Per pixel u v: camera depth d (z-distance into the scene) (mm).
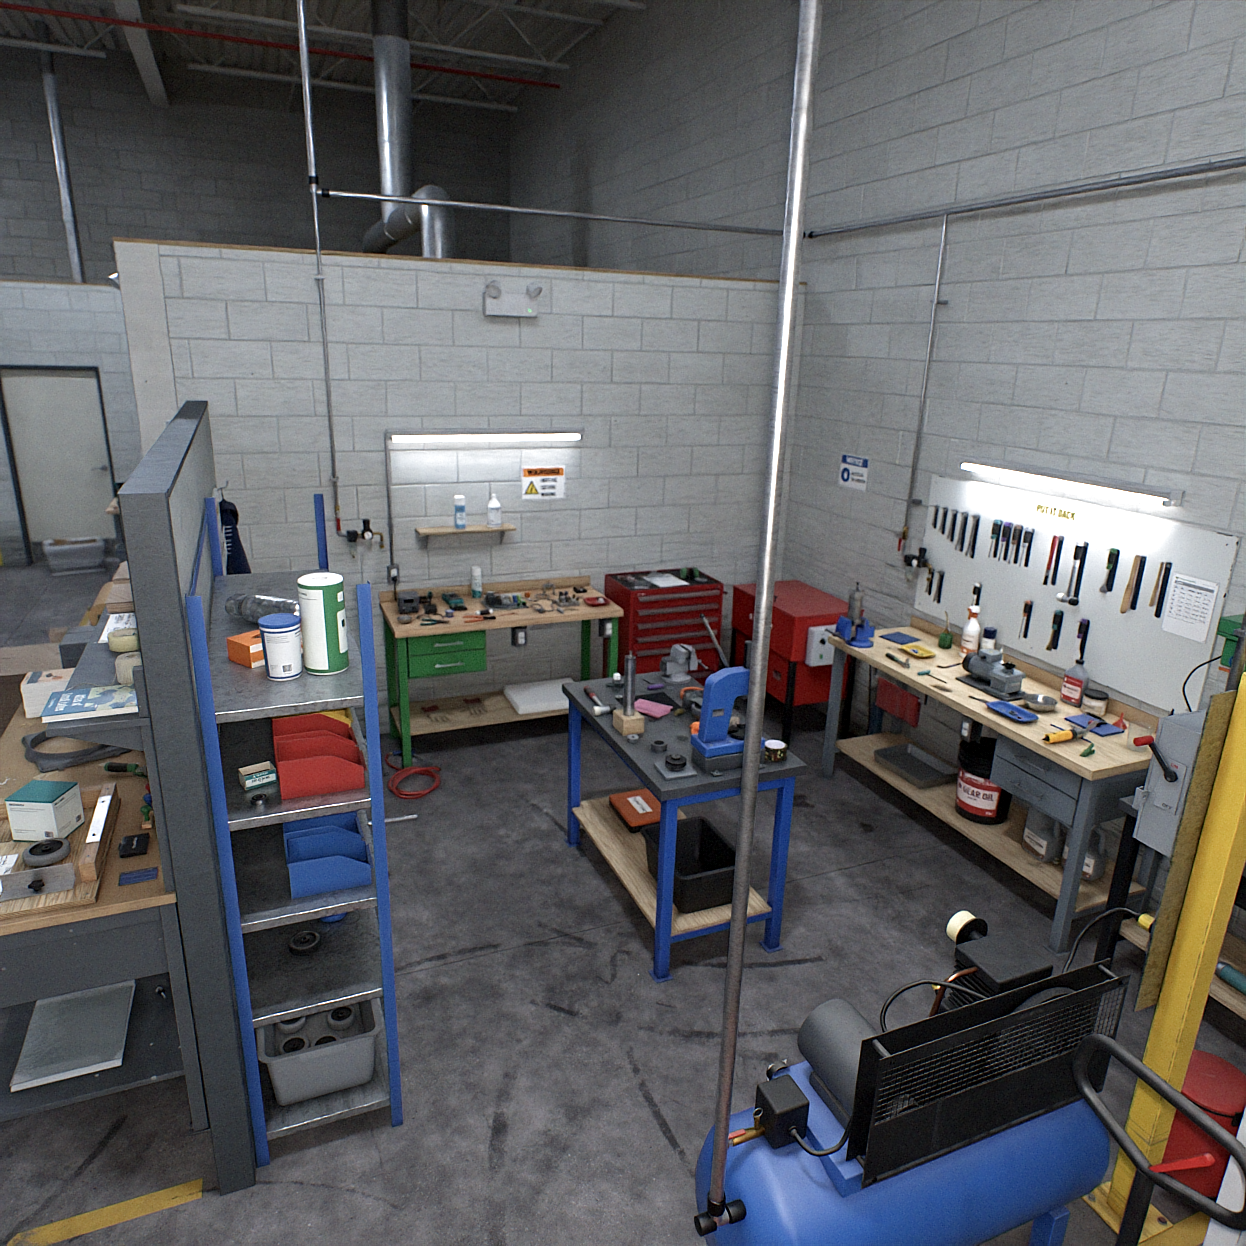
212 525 3525
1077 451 4154
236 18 7504
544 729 5887
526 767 5354
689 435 5981
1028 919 4052
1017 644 4564
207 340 4718
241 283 4699
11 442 9212
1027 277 4329
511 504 5633
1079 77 3967
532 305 5234
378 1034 3112
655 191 7963
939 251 4734
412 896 4084
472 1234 2550
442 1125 2900
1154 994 2453
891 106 5086
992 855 4562
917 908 4108
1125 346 3881
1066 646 4285
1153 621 3853
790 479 6390
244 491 5001
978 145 4530
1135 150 3755
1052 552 4248
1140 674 3934
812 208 5857
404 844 4501
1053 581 4320
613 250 8959
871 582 5648
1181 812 2255
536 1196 2669
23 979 2536
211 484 4328
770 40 6122
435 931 3848
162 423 4744
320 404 5024
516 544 5728
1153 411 3789
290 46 7842
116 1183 2670
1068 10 3986
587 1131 2894
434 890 4134
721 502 6233
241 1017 2562
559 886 4193
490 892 4131
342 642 2571
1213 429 3560
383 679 5641
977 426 4708
